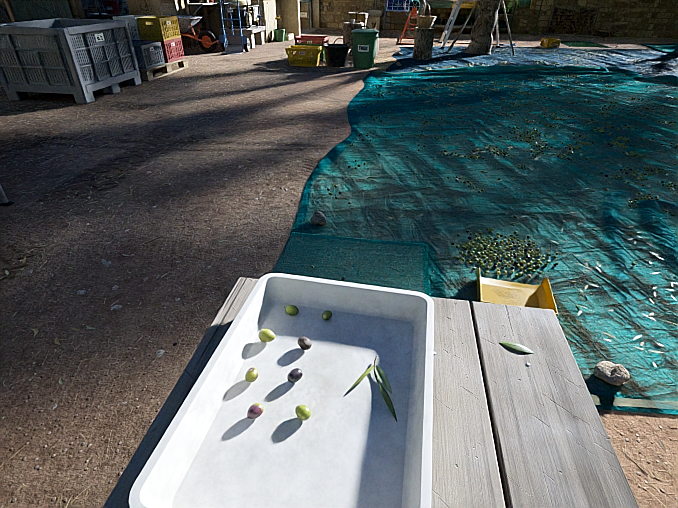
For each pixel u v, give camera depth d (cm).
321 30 1242.9
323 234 229.8
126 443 124.4
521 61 775.0
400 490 42.0
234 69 663.0
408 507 40.1
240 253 212.4
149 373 146.7
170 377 145.3
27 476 115.8
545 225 242.2
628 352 157.6
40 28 422.7
